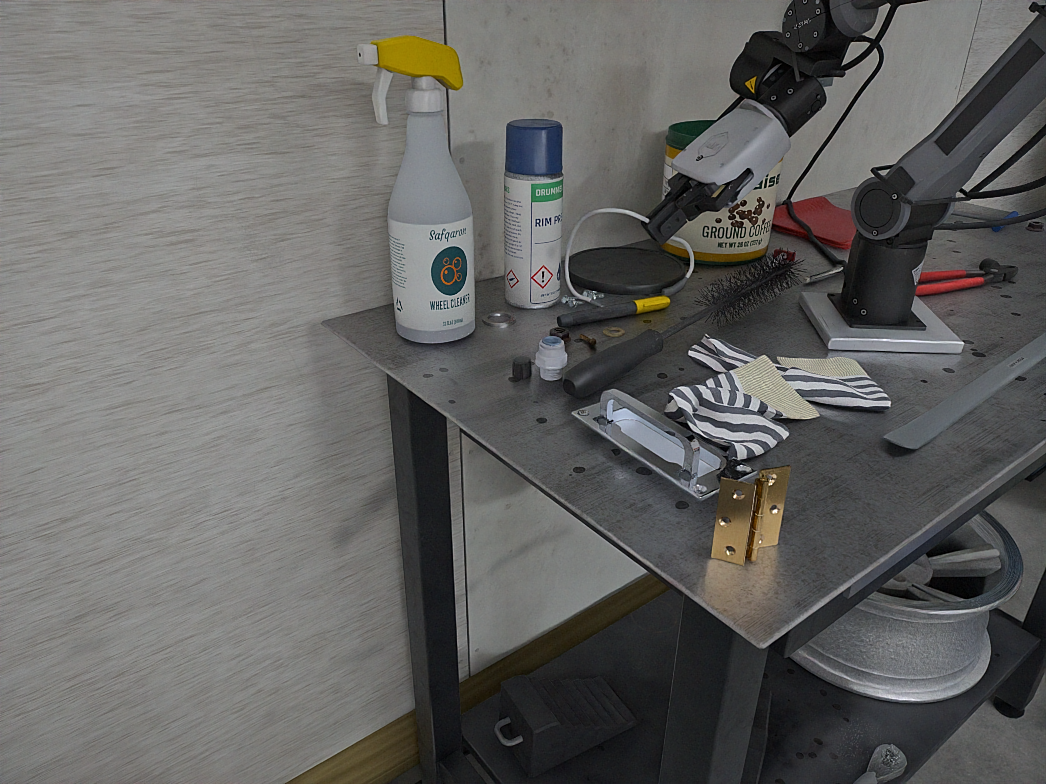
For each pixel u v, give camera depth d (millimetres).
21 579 810
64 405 771
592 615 1505
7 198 678
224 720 1046
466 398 714
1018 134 1830
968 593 1371
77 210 714
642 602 1601
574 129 1027
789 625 469
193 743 1029
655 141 1125
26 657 846
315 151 828
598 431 638
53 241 712
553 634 1448
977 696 1237
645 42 1044
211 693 1016
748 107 871
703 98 1151
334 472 1001
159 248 770
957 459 628
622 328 857
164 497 873
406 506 955
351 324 863
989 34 1578
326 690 1141
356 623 1127
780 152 851
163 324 800
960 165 726
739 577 504
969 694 1241
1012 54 655
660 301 892
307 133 815
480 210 985
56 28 654
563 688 1184
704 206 860
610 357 725
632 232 1167
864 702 1226
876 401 693
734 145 847
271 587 1010
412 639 1075
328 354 931
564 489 589
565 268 963
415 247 764
